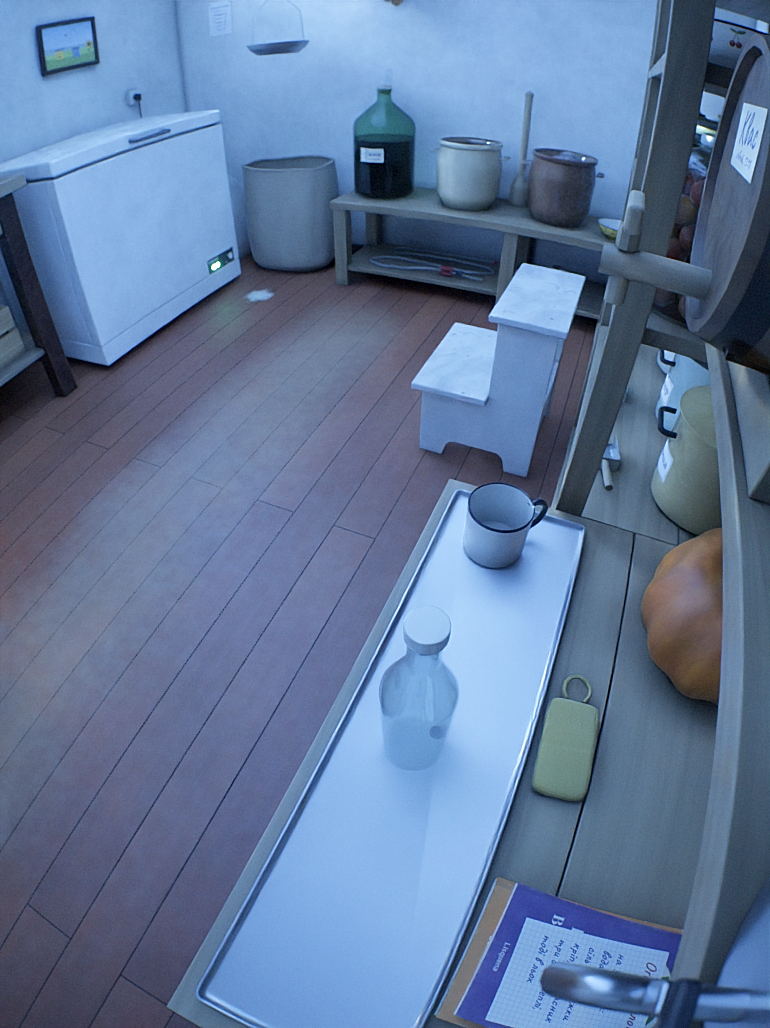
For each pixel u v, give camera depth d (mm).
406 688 598
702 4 301
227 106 2400
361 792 514
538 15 1636
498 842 468
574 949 375
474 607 675
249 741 1027
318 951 400
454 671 613
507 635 646
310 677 1133
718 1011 103
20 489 1527
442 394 1453
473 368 1522
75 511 1463
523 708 579
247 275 2619
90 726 1023
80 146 1525
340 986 376
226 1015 341
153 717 1051
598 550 742
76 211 1549
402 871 457
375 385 1893
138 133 1636
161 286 2086
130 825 886
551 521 773
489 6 1675
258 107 2359
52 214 1517
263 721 1059
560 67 1772
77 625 1199
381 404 1813
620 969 356
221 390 1877
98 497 1503
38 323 1645
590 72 1740
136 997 650
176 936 745
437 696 591
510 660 622
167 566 1333
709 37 322
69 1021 584
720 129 328
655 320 611
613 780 518
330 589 1295
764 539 287
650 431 1000
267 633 1207
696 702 576
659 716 567
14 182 1296
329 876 453
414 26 1842
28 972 637
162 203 1905
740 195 276
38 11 1384
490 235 2456
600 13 1535
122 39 1863
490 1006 343
